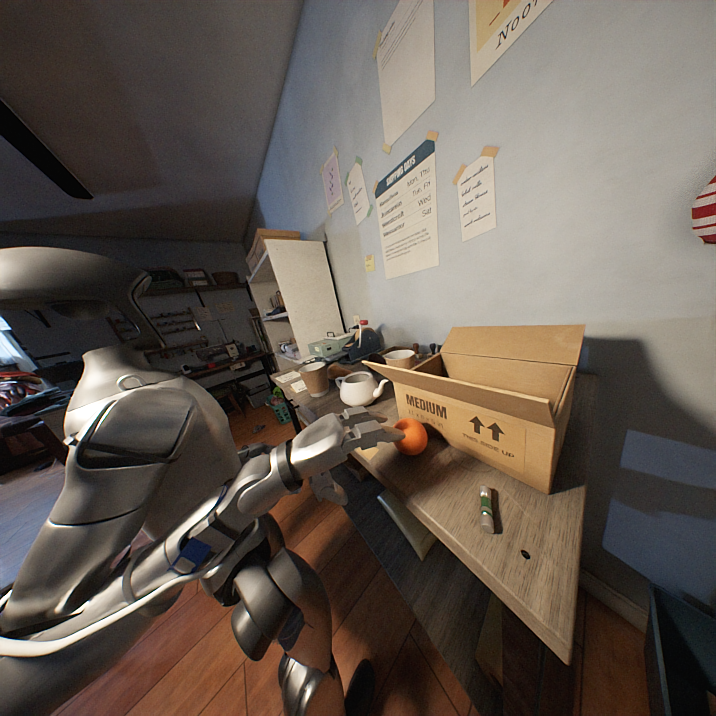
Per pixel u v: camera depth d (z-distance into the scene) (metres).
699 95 0.329
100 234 2.076
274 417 2.356
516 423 0.258
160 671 0.747
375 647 0.689
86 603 0.178
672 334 0.416
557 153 0.447
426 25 0.546
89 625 0.172
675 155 0.356
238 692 0.669
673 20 0.327
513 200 0.524
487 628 0.524
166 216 1.969
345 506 0.965
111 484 0.186
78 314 0.257
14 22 0.754
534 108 0.452
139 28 0.806
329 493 0.270
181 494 0.282
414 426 0.345
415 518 0.820
